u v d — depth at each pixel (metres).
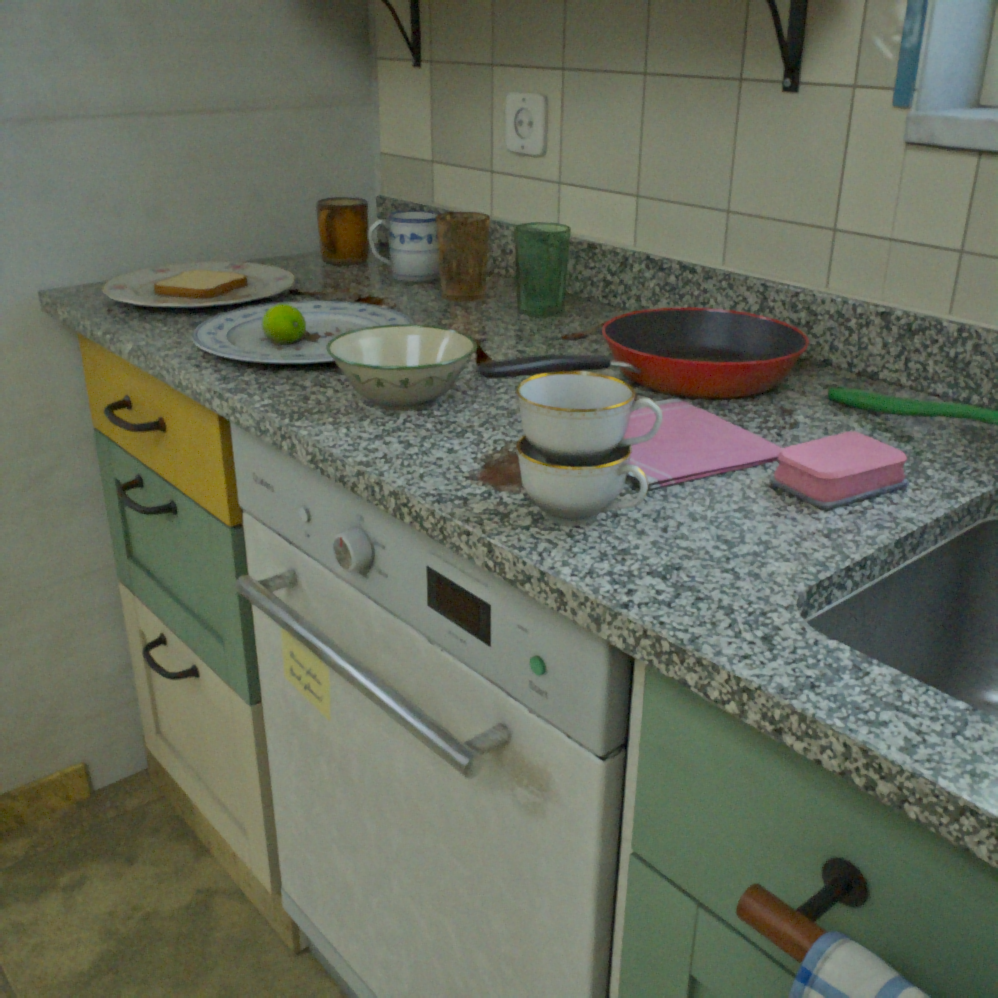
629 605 0.704
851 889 0.640
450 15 1.554
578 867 0.873
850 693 0.614
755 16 1.167
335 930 1.345
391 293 1.495
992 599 0.940
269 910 1.568
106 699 1.818
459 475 0.902
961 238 1.057
